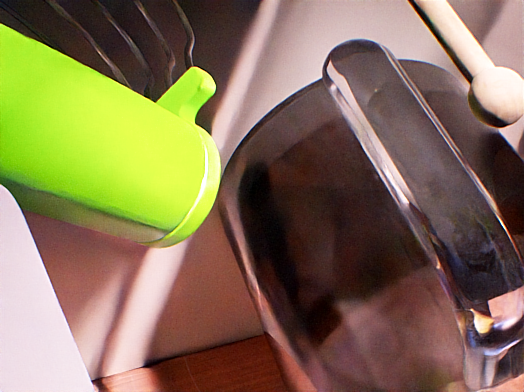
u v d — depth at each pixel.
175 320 0.441
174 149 0.226
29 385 0.073
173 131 0.227
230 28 0.321
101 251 0.386
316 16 0.331
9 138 0.194
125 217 0.225
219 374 0.461
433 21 0.232
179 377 0.457
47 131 0.199
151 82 0.262
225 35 0.323
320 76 0.355
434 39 0.361
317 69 0.351
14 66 0.192
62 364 0.079
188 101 0.241
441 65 0.373
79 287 0.398
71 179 0.209
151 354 0.455
